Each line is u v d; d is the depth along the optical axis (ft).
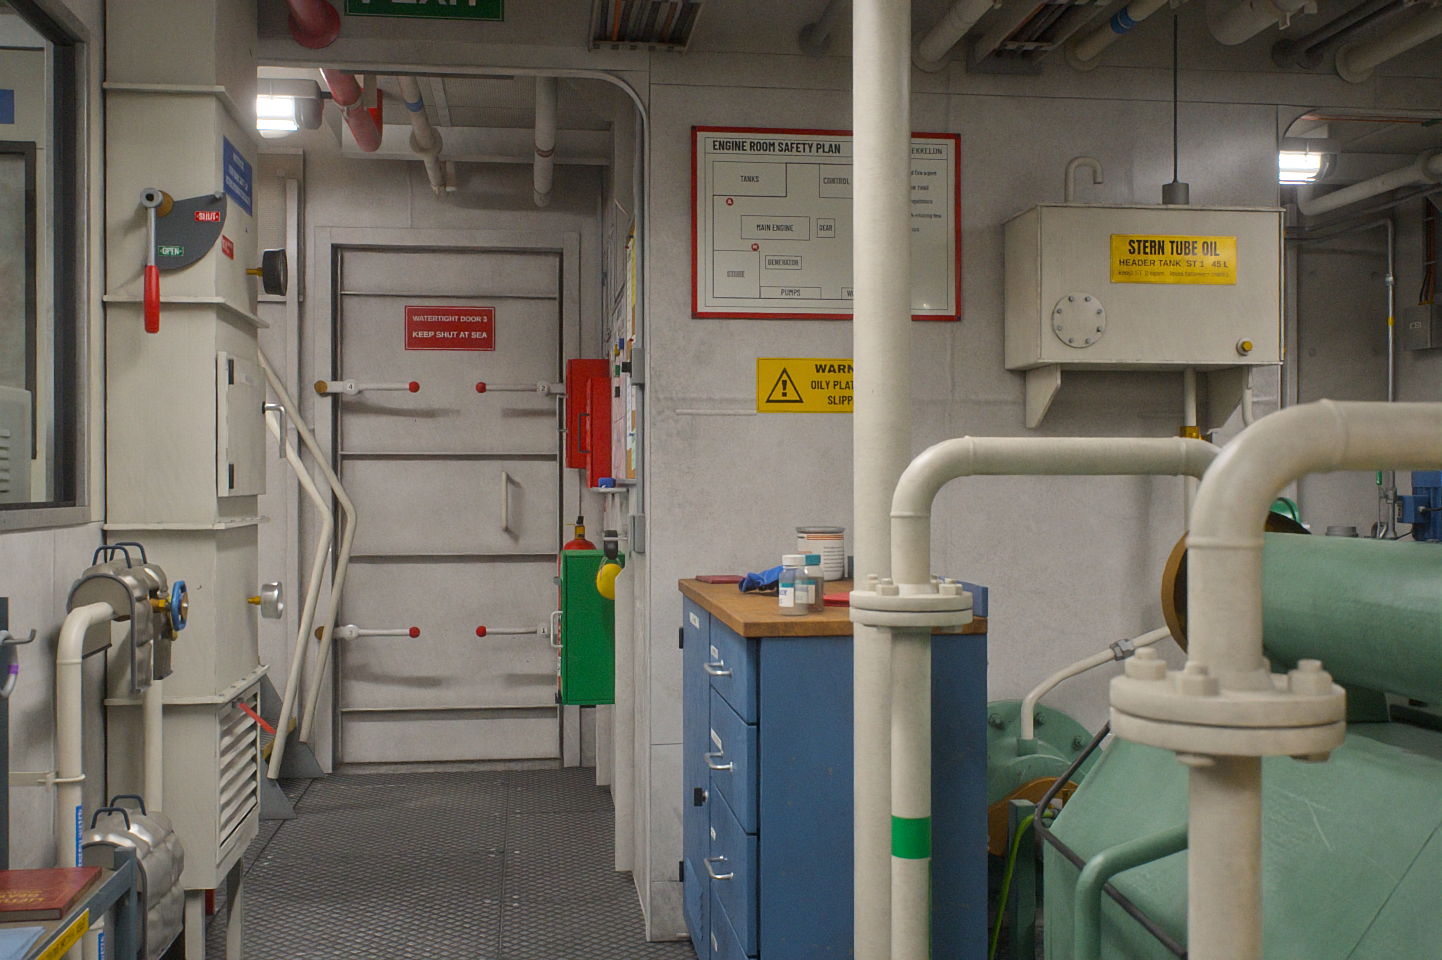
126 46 9.005
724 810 8.611
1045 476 11.458
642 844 11.865
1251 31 10.354
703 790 9.642
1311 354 18.953
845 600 8.453
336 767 17.737
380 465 17.931
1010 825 9.561
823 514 11.233
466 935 11.240
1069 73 11.479
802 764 7.713
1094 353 10.687
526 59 10.945
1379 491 17.105
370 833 14.494
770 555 11.181
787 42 11.194
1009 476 11.421
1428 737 5.077
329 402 17.456
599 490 13.310
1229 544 3.134
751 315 11.127
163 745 9.037
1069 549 11.484
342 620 17.875
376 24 10.802
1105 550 11.521
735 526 11.147
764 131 11.139
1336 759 4.881
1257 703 2.970
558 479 18.077
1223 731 2.985
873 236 7.329
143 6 9.018
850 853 7.747
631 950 10.877
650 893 11.075
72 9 8.392
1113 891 5.165
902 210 7.345
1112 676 11.529
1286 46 11.667
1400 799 4.468
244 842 9.987
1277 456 3.149
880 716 7.322
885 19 7.315
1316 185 18.970
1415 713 5.358
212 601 9.073
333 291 17.686
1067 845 6.105
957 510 11.368
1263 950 4.563
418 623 17.991
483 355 18.088
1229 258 10.812
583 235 17.864
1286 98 11.709
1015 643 11.428
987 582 11.399
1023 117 11.432
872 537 7.334
